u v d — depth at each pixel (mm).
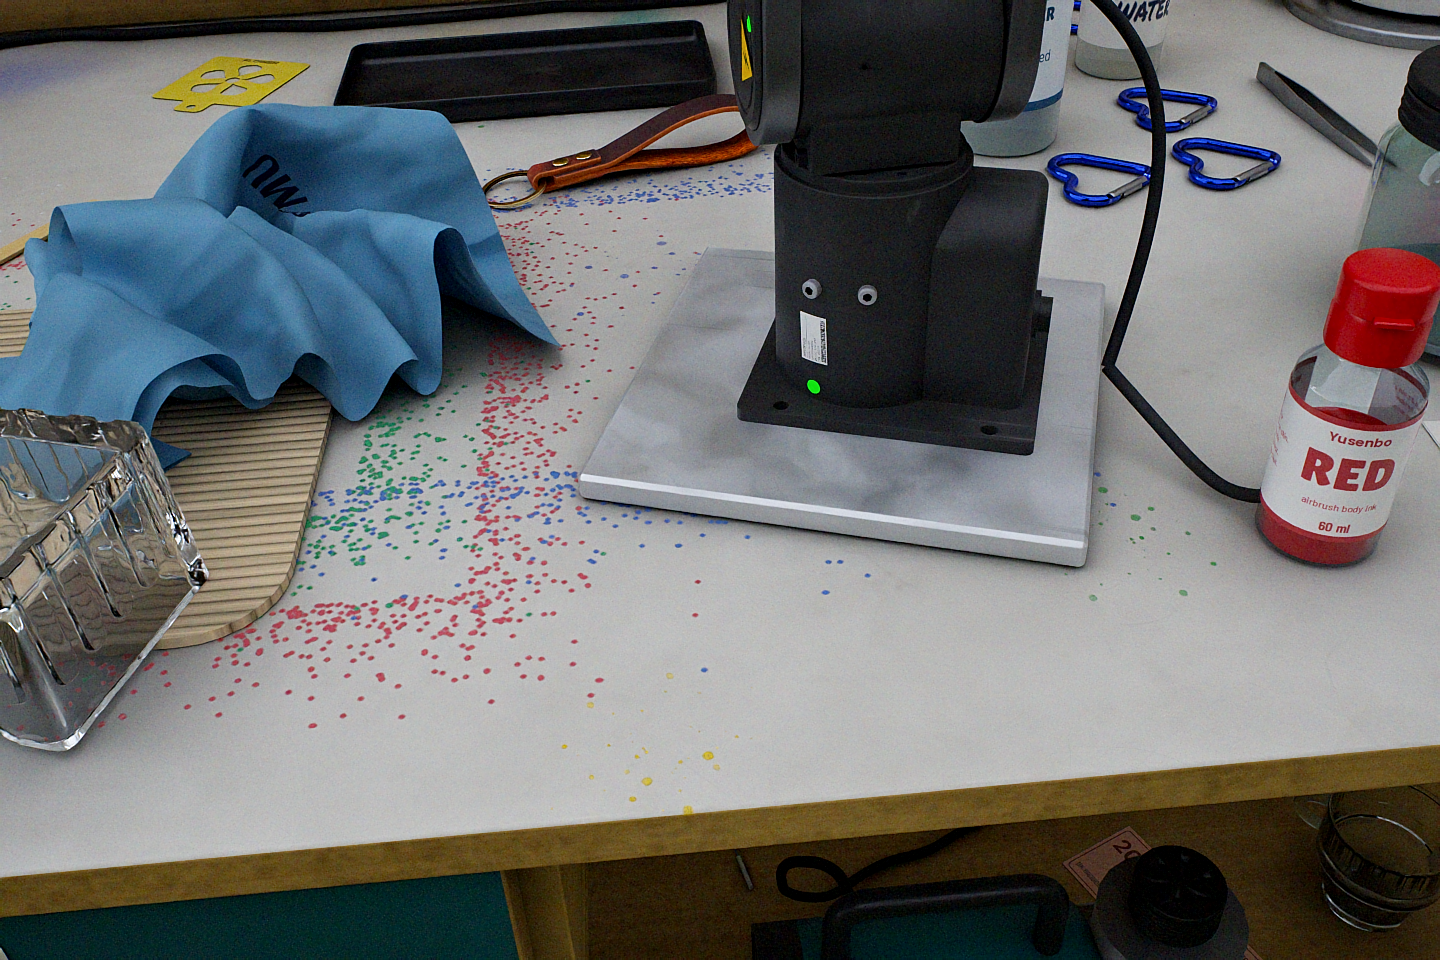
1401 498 429
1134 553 412
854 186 406
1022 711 363
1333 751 349
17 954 358
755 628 392
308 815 344
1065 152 645
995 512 414
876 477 430
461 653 388
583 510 439
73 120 723
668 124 631
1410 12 741
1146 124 660
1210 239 570
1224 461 447
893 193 407
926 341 441
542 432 475
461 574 416
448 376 507
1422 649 376
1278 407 471
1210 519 424
